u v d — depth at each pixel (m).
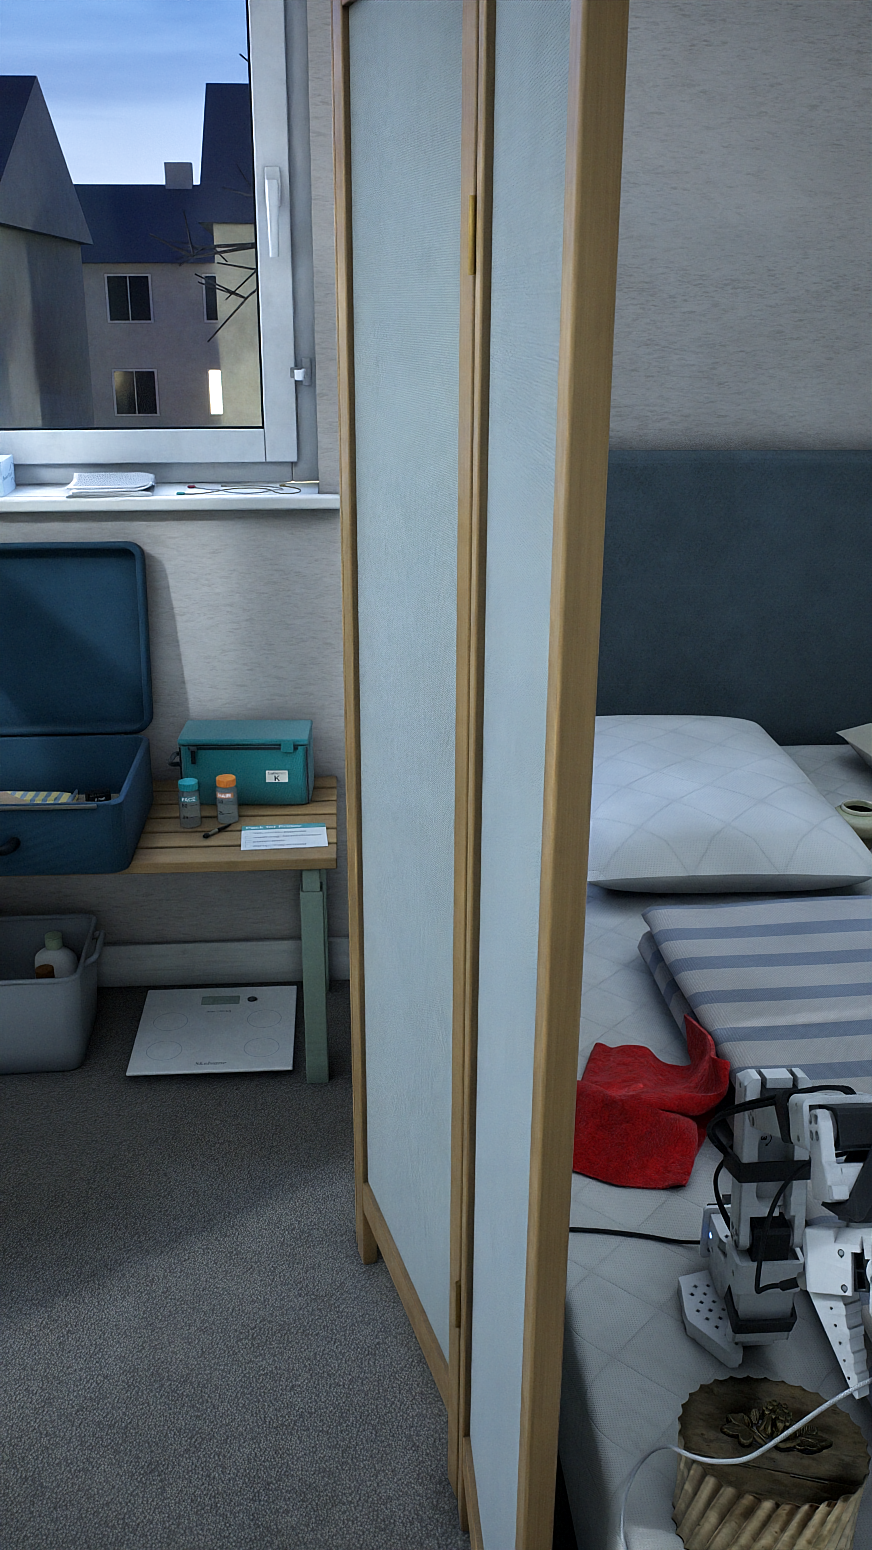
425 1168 1.510
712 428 2.339
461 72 1.036
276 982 2.655
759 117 2.163
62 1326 1.757
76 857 2.063
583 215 0.600
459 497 1.122
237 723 2.407
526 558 0.843
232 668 2.432
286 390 2.400
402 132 1.193
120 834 2.065
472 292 1.041
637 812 1.841
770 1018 1.346
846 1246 0.774
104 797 2.344
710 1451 0.842
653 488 2.290
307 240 2.328
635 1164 1.236
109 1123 2.196
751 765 2.004
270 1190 2.032
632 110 2.146
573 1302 1.087
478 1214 1.262
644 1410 0.977
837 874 1.770
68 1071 2.344
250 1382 1.667
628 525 2.310
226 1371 1.684
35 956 2.448
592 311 0.615
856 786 2.248
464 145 1.022
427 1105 1.471
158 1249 1.903
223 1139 2.156
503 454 0.947
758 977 1.424
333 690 2.461
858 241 2.243
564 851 0.713
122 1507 1.490
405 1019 1.526
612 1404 0.983
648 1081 1.361
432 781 1.319
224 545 2.351
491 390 1.011
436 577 1.236
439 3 1.066
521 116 0.819
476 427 1.044
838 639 2.413
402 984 1.522
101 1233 1.935
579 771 0.697
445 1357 1.514
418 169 1.161
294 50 2.220
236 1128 2.185
